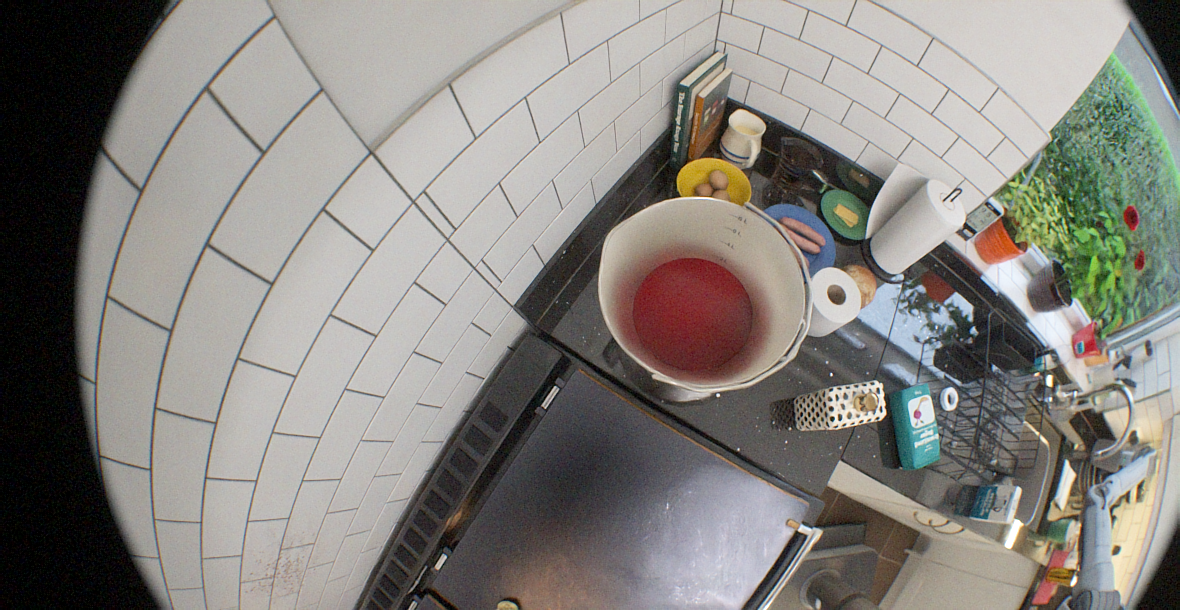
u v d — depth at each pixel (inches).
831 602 32.17
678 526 20.44
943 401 23.76
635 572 19.28
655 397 24.61
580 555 19.63
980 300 27.47
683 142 28.14
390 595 16.71
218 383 5.12
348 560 14.66
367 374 12.69
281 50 3.37
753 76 26.12
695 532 20.29
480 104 11.09
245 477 6.40
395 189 9.94
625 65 17.32
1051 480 20.60
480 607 17.66
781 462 22.99
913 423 21.36
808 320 19.10
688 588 18.85
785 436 23.63
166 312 2.74
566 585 18.80
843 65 20.17
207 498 4.07
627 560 19.59
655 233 23.83
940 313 26.90
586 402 23.18
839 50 19.23
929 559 39.99
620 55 16.30
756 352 21.89
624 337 20.60
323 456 11.14
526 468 21.57
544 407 23.22
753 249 23.66
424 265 13.35
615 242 21.93
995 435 21.76
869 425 23.70
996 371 23.91
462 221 14.19
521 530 20.07
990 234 24.04
